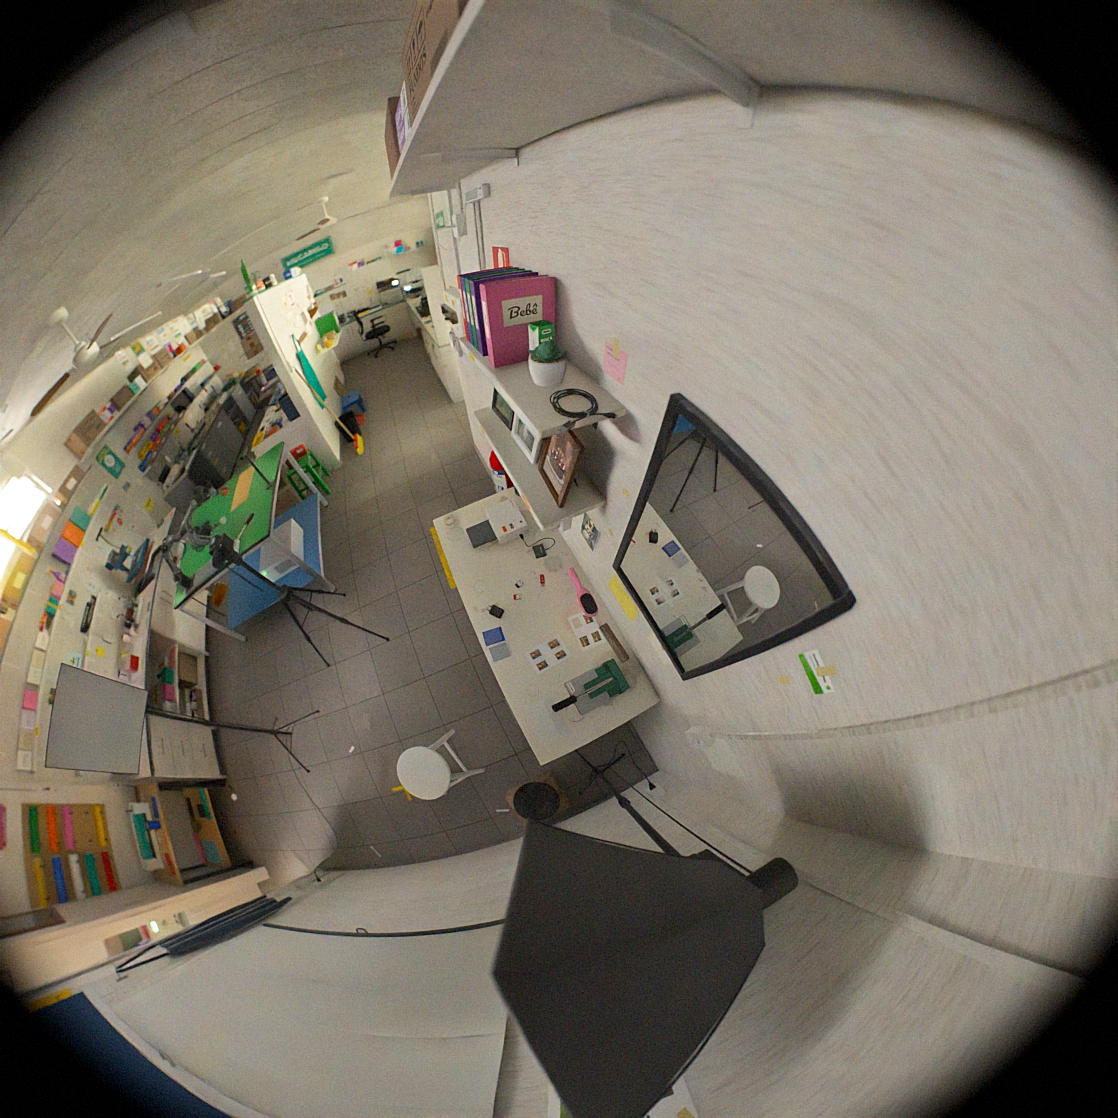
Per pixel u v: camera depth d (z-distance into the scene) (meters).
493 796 1.494
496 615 1.230
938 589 0.136
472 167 0.380
